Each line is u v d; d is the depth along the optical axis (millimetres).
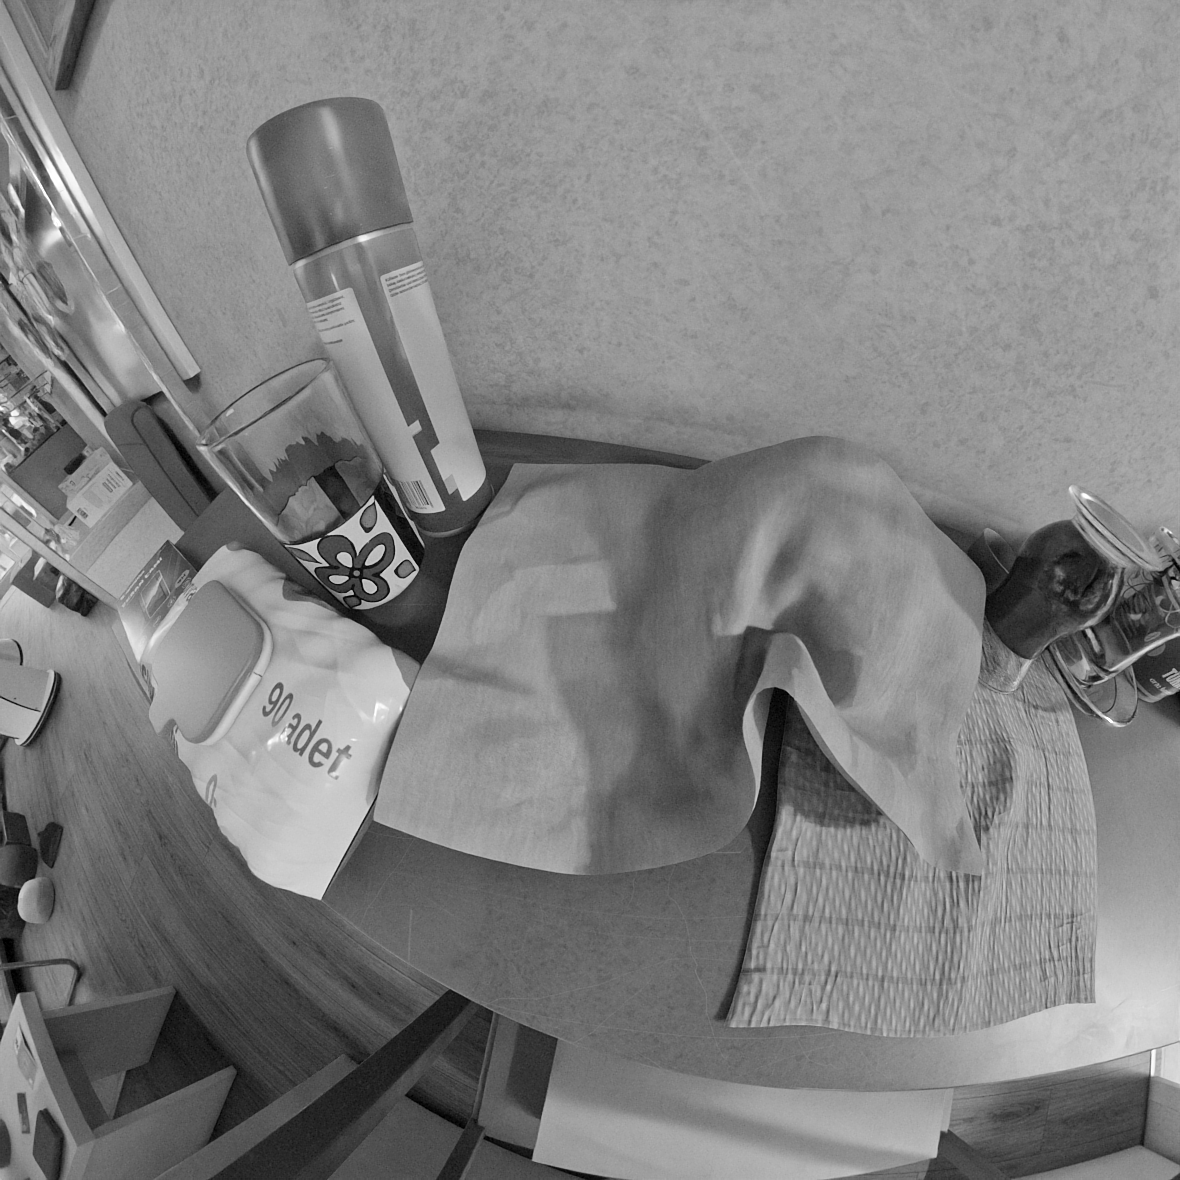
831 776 124
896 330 133
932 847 83
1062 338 85
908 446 179
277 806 85
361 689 109
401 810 101
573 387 239
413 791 104
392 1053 155
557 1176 240
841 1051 60
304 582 205
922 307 118
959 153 57
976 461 161
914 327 127
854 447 143
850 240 110
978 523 189
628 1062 314
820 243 118
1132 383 71
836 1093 225
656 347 197
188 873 603
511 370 241
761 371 186
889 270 113
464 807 107
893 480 137
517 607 164
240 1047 337
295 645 116
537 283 183
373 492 151
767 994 78
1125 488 105
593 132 105
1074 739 103
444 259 179
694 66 70
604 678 158
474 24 61
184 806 727
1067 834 80
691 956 93
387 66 76
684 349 192
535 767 124
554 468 241
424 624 181
